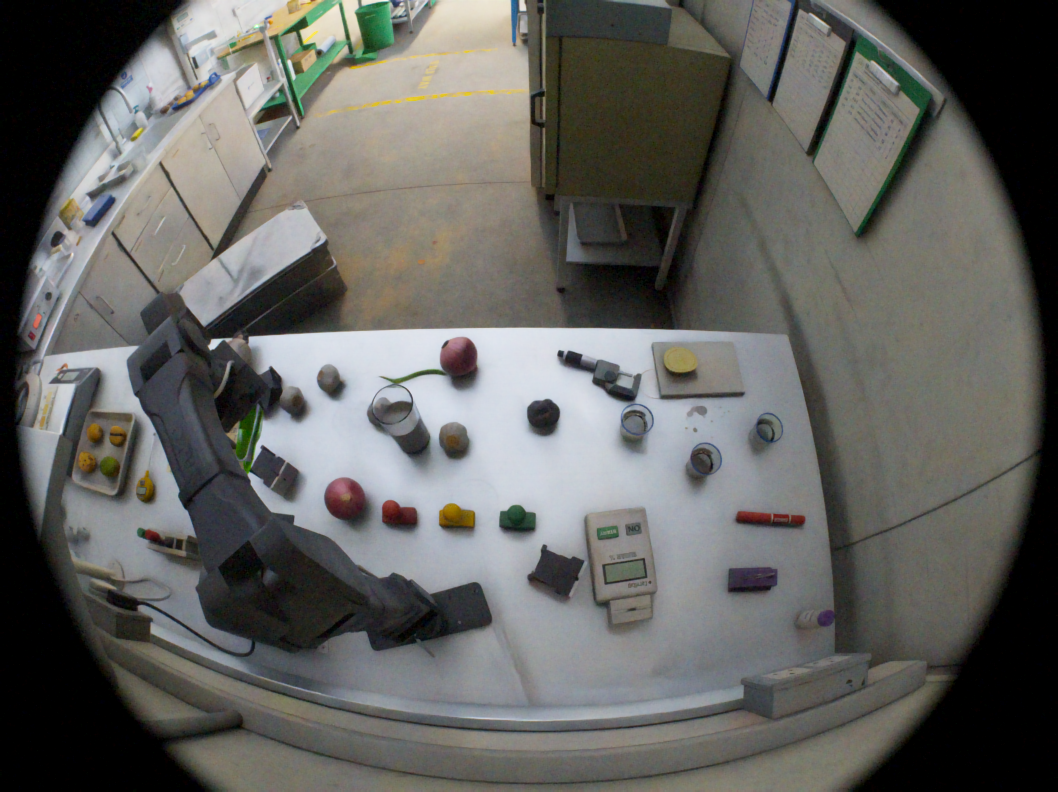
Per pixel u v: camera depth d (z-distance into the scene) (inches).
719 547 27.13
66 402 28.36
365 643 24.58
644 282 81.91
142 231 58.38
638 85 44.76
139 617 16.41
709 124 48.53
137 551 26.06
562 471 29.83
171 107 65.51
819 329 32.84
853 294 27.53
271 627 10.48
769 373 32.86
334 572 11.48
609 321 77.98
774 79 31.68
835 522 29.30
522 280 82.28
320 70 120.66
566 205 63.26
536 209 91.11
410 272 83.89
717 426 31.00
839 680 13.74
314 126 114.69
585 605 25.85
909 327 21.33
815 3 20.86
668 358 31.94
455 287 81.87
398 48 142.69
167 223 65.29
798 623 23.59
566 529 28.09
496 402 32.13
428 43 142.98
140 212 55.55
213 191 78.85
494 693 23.31
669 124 49.38
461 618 25.19
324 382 31.24
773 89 33.65
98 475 28.78
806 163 31.29
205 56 78.93
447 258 85.21
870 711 12.33
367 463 30.17
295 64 118.01
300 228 72.17
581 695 23.17
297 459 30.25
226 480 10.69
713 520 27.98
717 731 13.68
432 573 26.84
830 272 30.42
